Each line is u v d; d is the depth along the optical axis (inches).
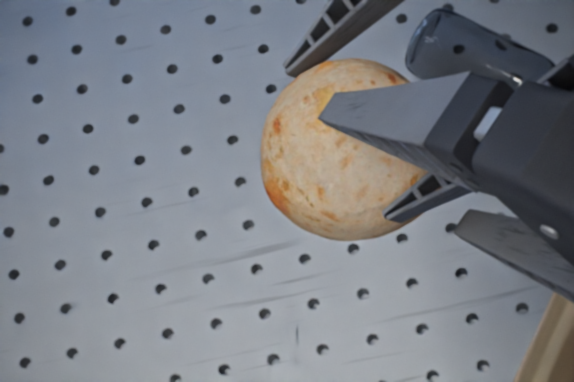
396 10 33.64
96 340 32.09
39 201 33.35
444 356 30.91
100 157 33.49
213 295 32.05
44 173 33.55
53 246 32.95
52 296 32.57
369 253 31.86
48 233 33.06
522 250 20.34
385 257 31.78
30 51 34.62
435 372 31.00
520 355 30.69
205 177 32.97
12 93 34.33
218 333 31.76
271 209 32.50
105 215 33.01
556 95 15.81
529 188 15.53
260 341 31.57
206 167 33.04
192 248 32.47
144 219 32.85
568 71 19.59
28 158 33.73
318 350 31.55
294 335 31.51
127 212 32.96
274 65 33.62
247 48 33.85
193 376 31.53
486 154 15.93
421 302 31.35
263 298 31.87
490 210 31.79
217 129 33.30
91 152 33.56
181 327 31.92
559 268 19.73
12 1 35.13
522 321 30.91
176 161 33.19
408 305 31.37
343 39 21.47
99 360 31.94
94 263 32.68
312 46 21.30
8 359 32.23
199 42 34.07
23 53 34.63
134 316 32.15
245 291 31.98
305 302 31.71
